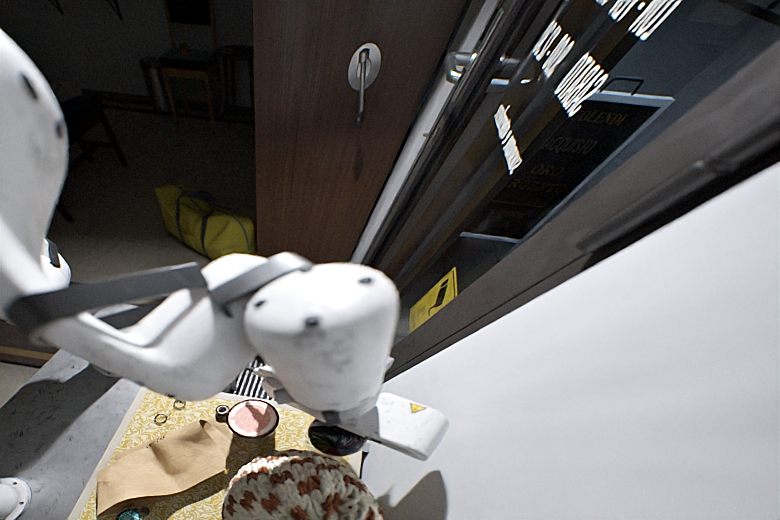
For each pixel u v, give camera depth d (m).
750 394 0.095
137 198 1.967
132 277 0.112
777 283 0.096
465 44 0.520
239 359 0.150
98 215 1.860
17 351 1.333
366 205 0.993
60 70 2.563
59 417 0.546
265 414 0.321
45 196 0.123
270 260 0.131
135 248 1.716
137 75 2.504
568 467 0.144
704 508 0.098
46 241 0.358
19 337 1.372
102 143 2.021
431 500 0.244
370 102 0.713
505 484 0.177
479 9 0.491
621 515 0.119
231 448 0.373
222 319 0.134
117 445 0.387
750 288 0.102
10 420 0.540
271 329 0.103
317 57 0.650
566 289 0.174
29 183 0.108
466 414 0.231
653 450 0.115
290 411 0.419
